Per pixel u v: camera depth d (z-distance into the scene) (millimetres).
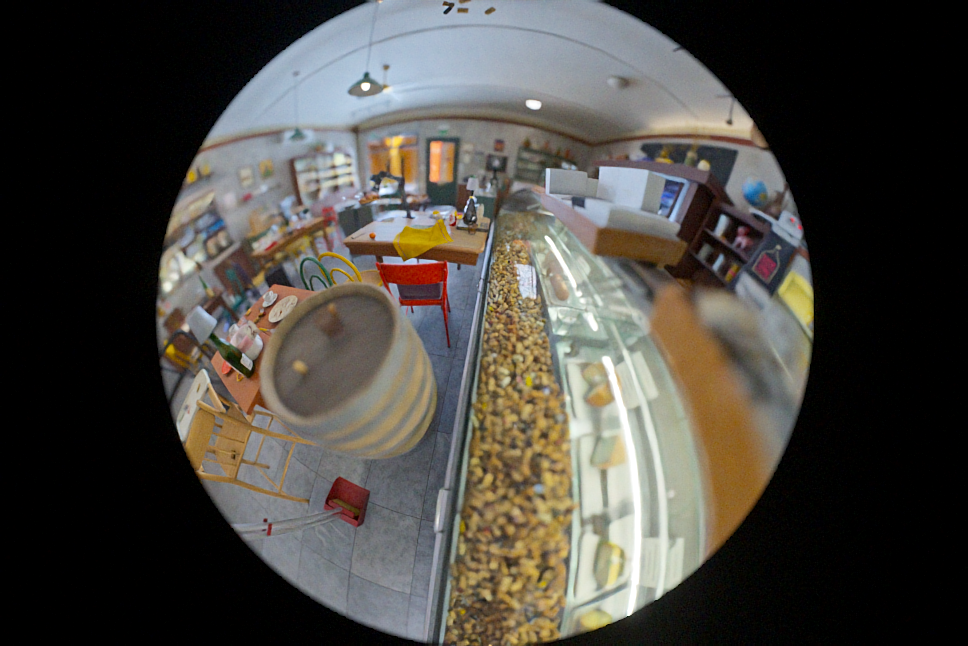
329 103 1213
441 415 1076
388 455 507
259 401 314
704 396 103
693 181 668
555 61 748
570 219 597
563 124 2972
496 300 1107
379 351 446
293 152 1598
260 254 1036
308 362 365
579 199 548
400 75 1143
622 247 418
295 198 2310
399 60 752
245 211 1129
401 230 1387
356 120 2582
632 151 1869
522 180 4433
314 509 377
